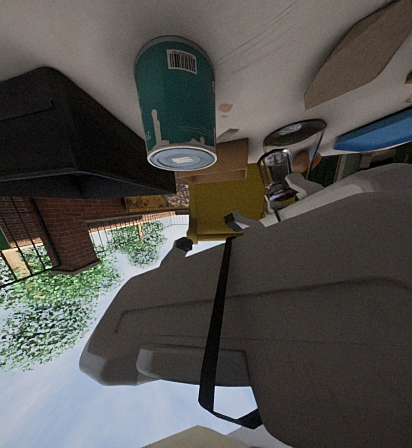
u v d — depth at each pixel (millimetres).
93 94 176
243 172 444
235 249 69
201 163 213
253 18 109
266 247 58
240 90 178
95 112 183
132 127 251
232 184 862
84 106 169
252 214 913
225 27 114
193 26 113
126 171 241
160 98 134
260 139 316
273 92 183
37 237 3034
